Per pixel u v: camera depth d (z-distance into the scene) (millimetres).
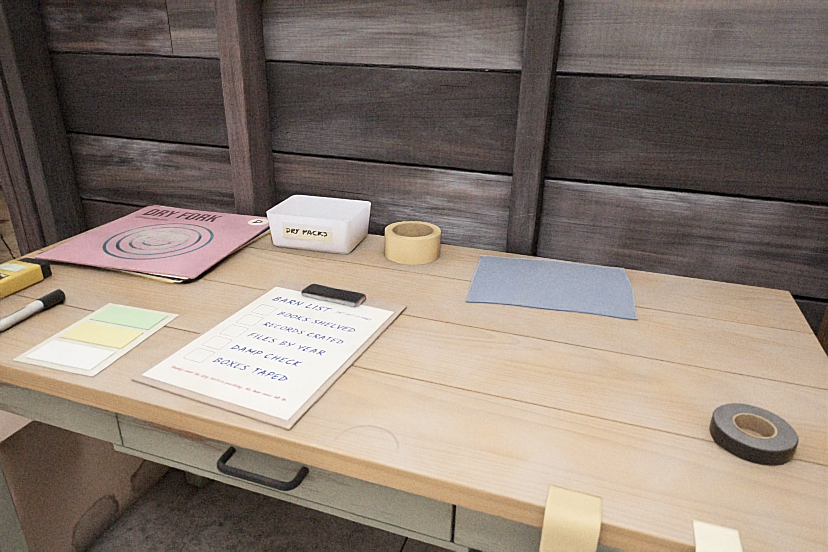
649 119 1051
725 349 798
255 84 1229
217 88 1319
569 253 1192
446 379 722
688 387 714
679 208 1090
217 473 749
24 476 1196
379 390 699
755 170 1026
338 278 995
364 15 1149
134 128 1438
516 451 604
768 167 1017
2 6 1314
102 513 1417
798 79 954
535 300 926
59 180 1513
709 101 1009
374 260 1070
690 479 571
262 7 1212
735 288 980
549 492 551
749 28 951
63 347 772
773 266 1074
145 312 866
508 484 561
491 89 1123
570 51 1052
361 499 674
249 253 1093
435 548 1404
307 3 1178
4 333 809
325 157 1306
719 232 1082
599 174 1116
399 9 1123
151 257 1026
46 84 1440
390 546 1408
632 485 562
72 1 1359
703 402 686
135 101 1407
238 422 640
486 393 697
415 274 1015
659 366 756
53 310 873
